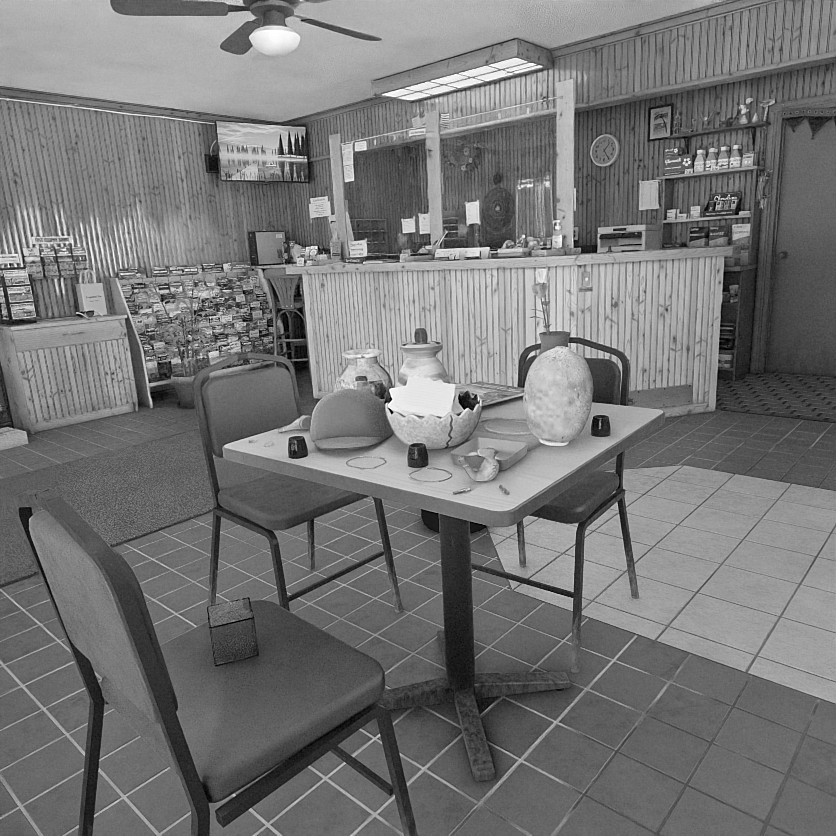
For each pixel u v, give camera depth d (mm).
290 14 2920
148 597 2346
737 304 5163
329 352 5251
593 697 1707
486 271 4091
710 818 1334
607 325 4070
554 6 3700
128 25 3639
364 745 1584
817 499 2884
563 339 1529
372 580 2379
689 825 1321
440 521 1587
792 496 2931
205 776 907
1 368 4624
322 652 1172
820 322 5237
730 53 3836
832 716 1596
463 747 1560
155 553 2698
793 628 1957
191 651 1196
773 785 1406
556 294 3934
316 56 4386
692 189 5572
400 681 1812
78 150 5159
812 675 1746
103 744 1632
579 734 1583
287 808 1415
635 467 3416
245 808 922
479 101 4994
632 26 4110
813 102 4877
